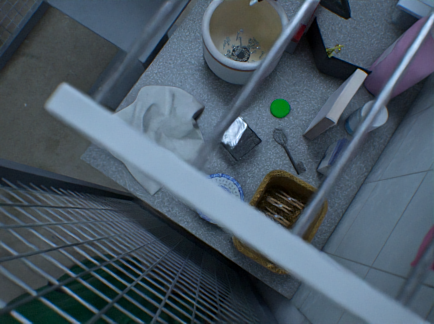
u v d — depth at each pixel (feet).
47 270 5.842
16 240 5.892
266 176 2.869
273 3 2.772
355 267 2.296
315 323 2.323
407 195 2.256
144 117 3.076
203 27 2.730
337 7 2.549
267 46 3.188
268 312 3.180
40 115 6.179
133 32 3.240
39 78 6.265
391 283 1.824
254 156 3.153
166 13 0.818
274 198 3.096
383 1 3.383
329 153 2.980
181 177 0.740
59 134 6.144
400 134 3.057
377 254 2.140
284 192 3.105
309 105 3.229
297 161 3.158
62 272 5.844
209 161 3.137
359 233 2.565
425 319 1.453
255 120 3.197
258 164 3.145
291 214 3.049
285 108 3.175
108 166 3.108
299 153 3.168
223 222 0.730
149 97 3.065
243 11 3.061
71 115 0.751
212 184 0.740
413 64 2.613
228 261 5.937
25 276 5.820
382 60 2.915
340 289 0.718
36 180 2.510
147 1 3.284
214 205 0.734
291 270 0.722
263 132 3.184
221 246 3.043
